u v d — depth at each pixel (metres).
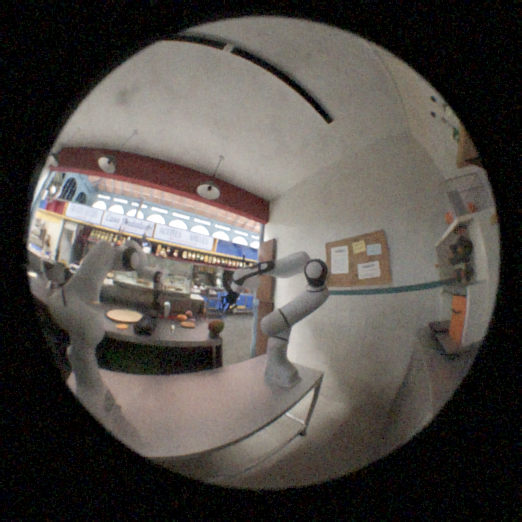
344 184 1.200
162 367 0.562
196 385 0.361
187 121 0.812
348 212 1.145
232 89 0.558
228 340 2.404
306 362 1.126
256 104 0.734
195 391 0.319
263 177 1.779
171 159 1.284
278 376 0.481
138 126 0.608
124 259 0.323
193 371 0.656
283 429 0.422
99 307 0.430
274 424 0.486
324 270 0.486
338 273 1.132
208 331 0.793
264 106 0.756
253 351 1.810
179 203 10.867
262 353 1.672
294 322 0.552
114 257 0.289
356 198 1.077
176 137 0.974
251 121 0.927
